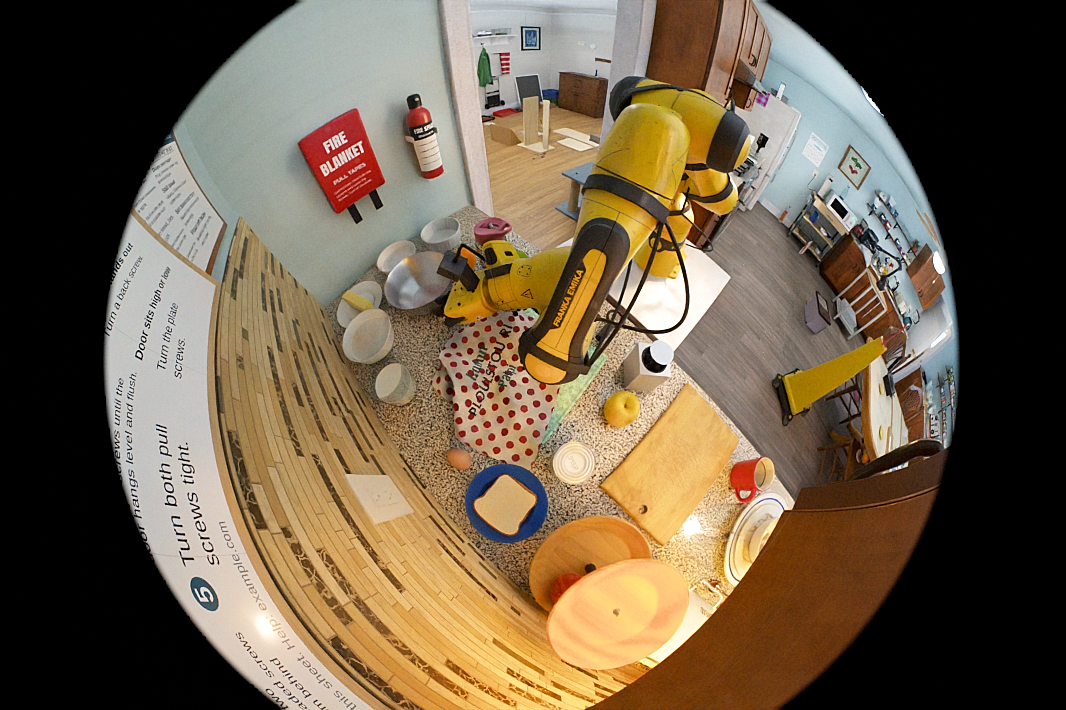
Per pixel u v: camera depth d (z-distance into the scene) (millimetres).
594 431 560
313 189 421
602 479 520
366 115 370
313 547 142
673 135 189
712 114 175
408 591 201
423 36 251
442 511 482
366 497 282
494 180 2391
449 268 417
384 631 121
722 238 2113
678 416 551
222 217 208
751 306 1789
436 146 540
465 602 259
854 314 1547
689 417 549
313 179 401
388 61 271
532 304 436
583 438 555
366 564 186
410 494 423
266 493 133
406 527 320
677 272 758
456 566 335
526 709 98
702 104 175
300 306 495
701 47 372
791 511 91
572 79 2875
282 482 164
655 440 532
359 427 437
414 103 397
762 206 2546
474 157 697
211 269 158
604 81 2684
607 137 234
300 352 380
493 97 3172
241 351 199
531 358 377
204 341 100
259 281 320
